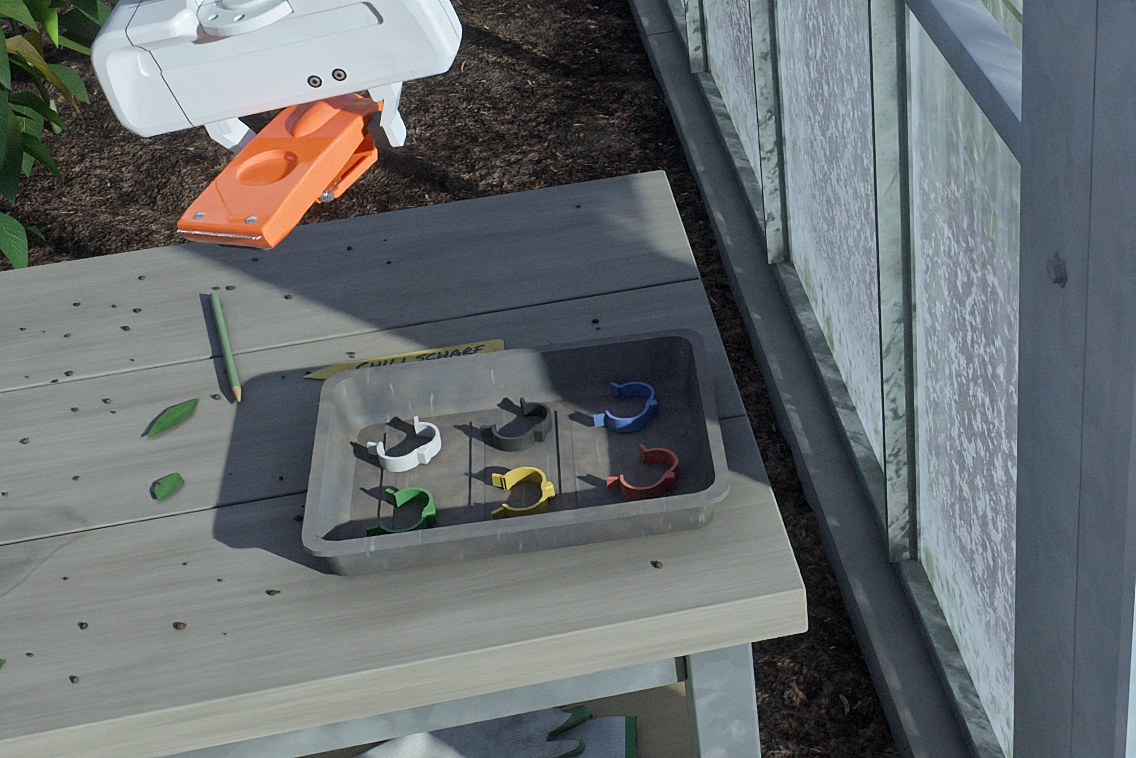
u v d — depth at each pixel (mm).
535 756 1511
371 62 976
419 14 958
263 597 1041
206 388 1231
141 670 995
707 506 1051
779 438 2274
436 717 1061
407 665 986
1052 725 1147
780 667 1908
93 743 968
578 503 1093
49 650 1014
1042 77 960
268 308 1315
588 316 1278
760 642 1961
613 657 1013
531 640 996
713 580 1028
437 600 1029
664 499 1040
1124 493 933
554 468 1125
